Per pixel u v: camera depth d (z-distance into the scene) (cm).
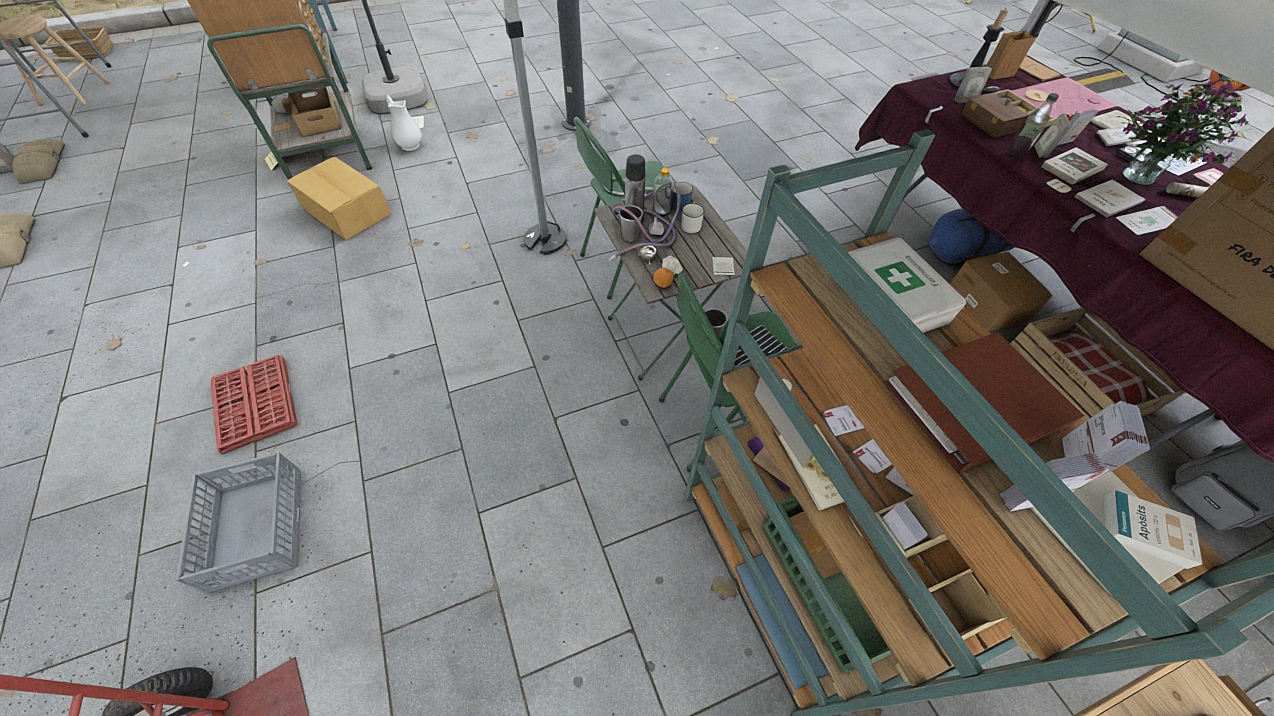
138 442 220.6
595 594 186.7
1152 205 196.1
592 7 473.8
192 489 190.7
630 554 194.8
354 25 450.5
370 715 165.8
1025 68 255.0
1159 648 52.7
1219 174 203.5
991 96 227.0
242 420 224.0
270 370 236.8
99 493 207.6
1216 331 165.2
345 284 273.9
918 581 87.1
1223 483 190.8
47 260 283.3
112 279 275.3
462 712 166.3
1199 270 167.0
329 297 268.5
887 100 253.6
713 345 153.0
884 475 120.2
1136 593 53.4
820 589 120.7
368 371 242.0
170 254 286.3
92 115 366.8
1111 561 54.9
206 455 217.3
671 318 261.3
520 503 206.0
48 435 222.3
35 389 235.6
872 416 87.2
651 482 211.2
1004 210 215.7
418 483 210.6
